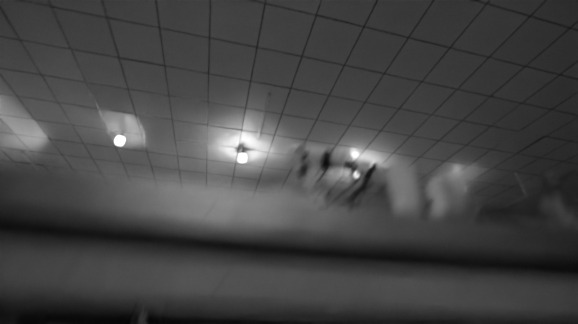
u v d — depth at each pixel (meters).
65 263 0.277
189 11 3.280
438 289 0.350
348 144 5.452
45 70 4.035
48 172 0.305
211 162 6.082
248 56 3.800
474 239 0.385
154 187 0.324
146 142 5.516
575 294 0.392
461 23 3.346
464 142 5.338
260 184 6.900
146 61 3.890
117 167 6.332
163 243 0.340
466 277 0.368
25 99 4.541
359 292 0.327
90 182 0.310
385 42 3.583
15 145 5.661
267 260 0.357
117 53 3.781
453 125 4.925
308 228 0.340
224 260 0.313
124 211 0.302
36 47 3.711
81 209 0.293
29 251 0.275
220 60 3.859
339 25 3.402
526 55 3.698
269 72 4.022
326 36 3.531
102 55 3.808
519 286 0.378
